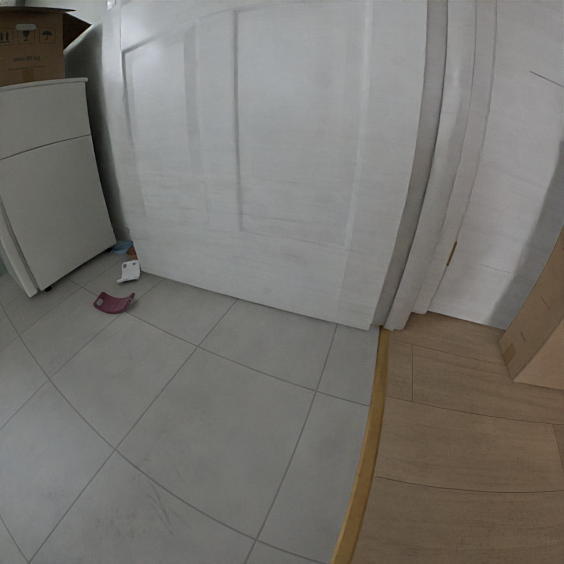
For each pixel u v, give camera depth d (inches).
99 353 22.43
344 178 18.84
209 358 23.27
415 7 9.14
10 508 7.08
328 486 13.51
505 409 16.09
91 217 35.97
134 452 14.61
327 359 23.39
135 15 14.38
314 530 10.92
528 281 20.46
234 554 9.47
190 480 13.54
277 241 24.28
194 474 13.97
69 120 25.90
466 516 9.58
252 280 28.30
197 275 31.39
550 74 9.17
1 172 18.76
